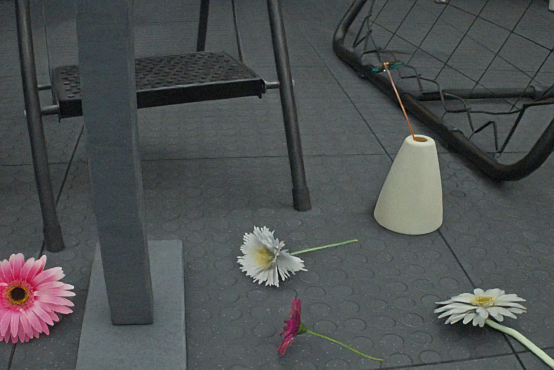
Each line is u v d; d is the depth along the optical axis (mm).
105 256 565
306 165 1007
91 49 468
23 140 1071
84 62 472
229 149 1053
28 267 641
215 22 1872
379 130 1146
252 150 1052
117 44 468
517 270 759
